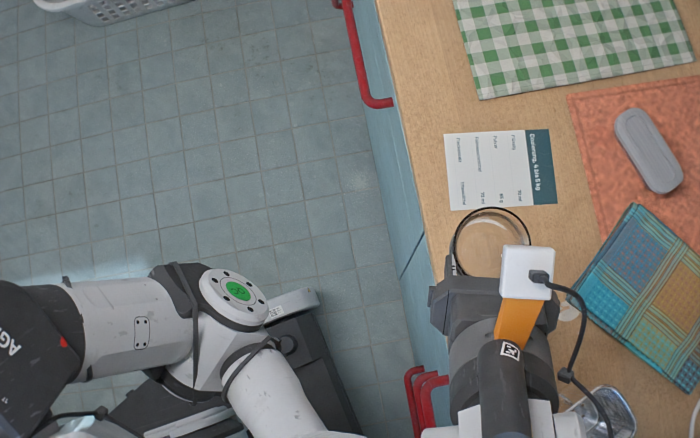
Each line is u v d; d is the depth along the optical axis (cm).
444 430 50.7
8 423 46.8
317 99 194.3
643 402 90.1
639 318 90.5
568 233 94.3
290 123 193.4
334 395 162.3
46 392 50.5
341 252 187.1
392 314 184.2
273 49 197.1
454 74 98.3
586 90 97.7
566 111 97.2
